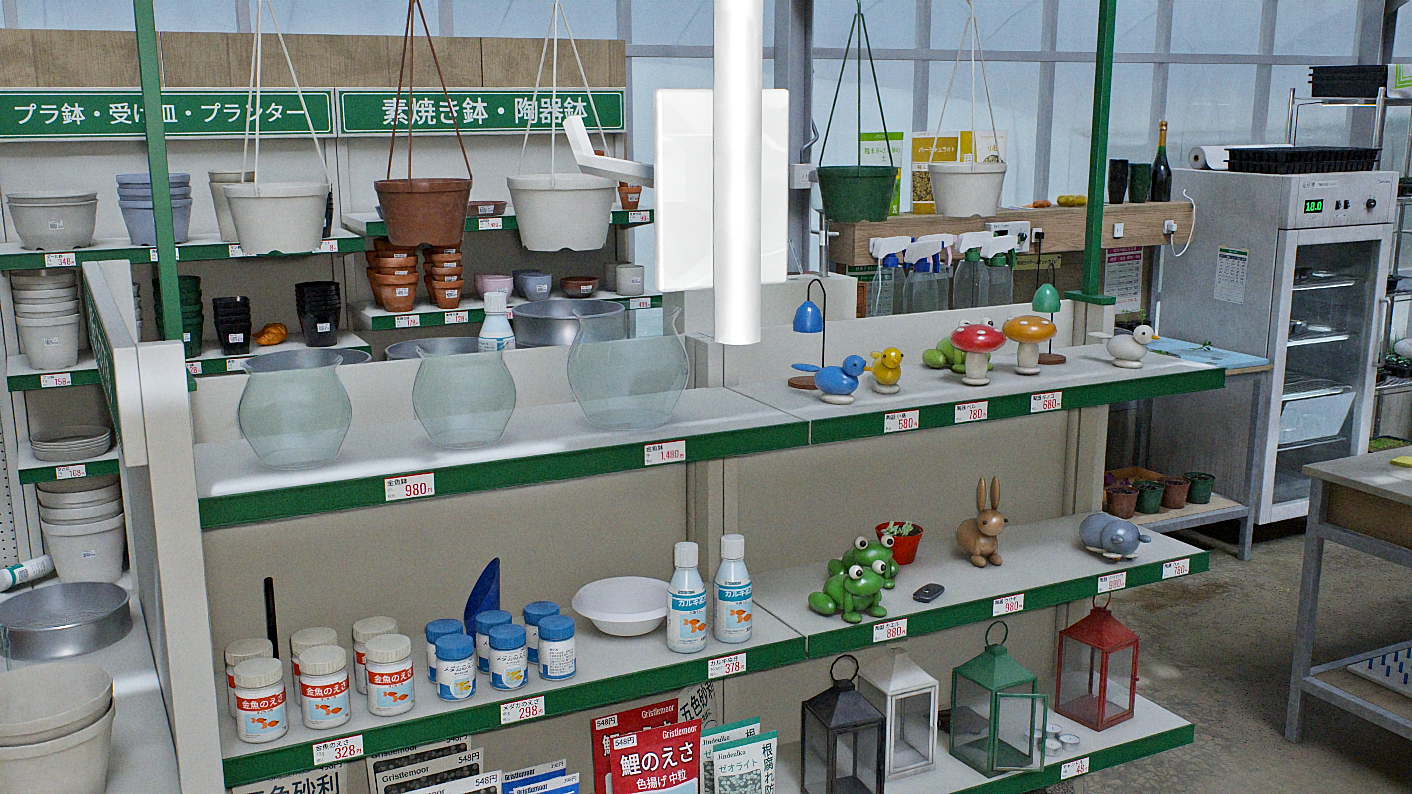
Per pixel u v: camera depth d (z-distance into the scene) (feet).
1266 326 16.586
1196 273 17.504
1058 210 16.138
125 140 11.638
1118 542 7.988
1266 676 13.593
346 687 6.065
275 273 12.545
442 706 6.258
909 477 8.715
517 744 7.788
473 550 7.417
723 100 0.842
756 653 6.909
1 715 5.640
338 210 12.661
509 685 6.401
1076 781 9.608
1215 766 11.780
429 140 12.953
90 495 11.293
